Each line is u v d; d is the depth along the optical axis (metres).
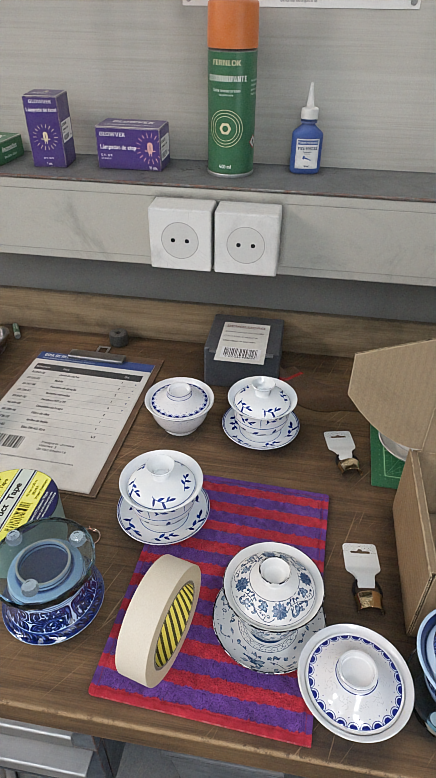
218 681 0.523
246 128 0.719
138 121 0.771
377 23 0.686
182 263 0.746
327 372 0.935
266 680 0.524
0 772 1.086
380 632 0.568
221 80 0.682
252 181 0.738
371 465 0.757
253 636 0.551
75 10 0.732
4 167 0.781
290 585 0.514
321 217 0.722
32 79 0.792
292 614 0.501
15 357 0.964
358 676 0.473
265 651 0.538
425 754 0.480
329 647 0.504
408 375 0.573
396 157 0.774
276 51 0.722
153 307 0.975
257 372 0.871
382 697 0.465
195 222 0.708
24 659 0.543
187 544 0.648
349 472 0.749
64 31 0.749
